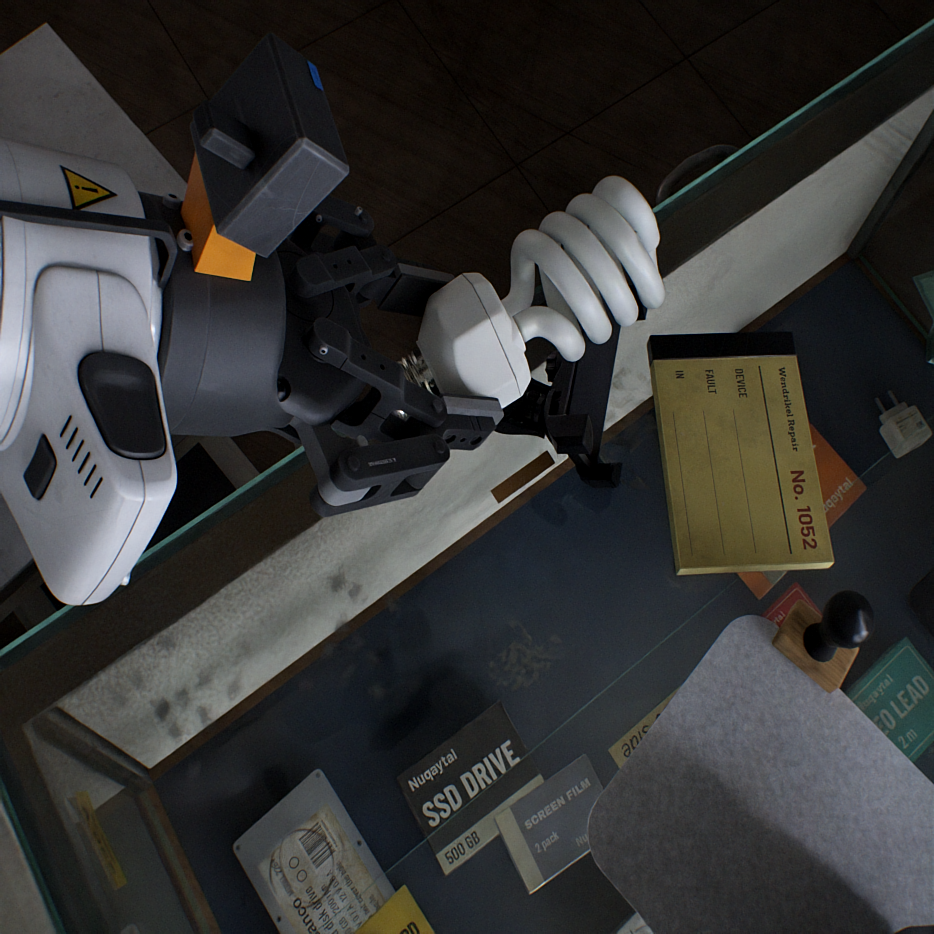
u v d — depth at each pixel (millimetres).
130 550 297
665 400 666
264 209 302
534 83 1995
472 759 922
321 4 2040
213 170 308
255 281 343
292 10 2030
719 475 649
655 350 678
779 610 803
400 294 452
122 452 281
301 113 293
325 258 404
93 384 285
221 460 1433
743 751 595
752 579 1004
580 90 1995
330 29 2017
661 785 586
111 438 280
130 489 278
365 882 878
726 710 604
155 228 304
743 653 617
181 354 327
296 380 368
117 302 298
